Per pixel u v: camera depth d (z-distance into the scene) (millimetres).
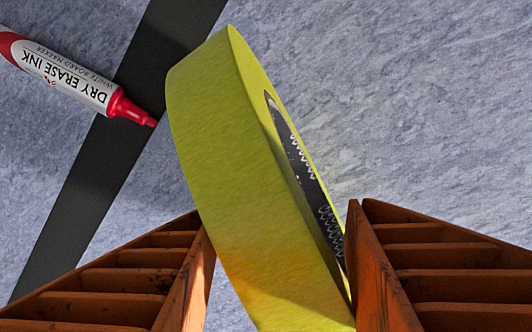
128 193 226
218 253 92
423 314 57
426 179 169
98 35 199
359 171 178
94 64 205
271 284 89
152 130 206
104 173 227
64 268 265
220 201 91
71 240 254
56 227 255
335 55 165
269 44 172
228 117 91
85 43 203
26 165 245
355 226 91
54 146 233
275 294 89
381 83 163
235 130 89
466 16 146
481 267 71
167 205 219
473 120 156
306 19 164
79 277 89
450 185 167
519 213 162
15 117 235
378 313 68
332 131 176
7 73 226
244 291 92
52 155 236
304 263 84
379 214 95
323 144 179
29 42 203
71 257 259
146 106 203
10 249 278
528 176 156
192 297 84
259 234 87
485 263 70
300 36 167
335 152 178
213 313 235
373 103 166
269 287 89
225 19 175
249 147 87
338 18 160
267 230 86
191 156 95
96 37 199
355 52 162
